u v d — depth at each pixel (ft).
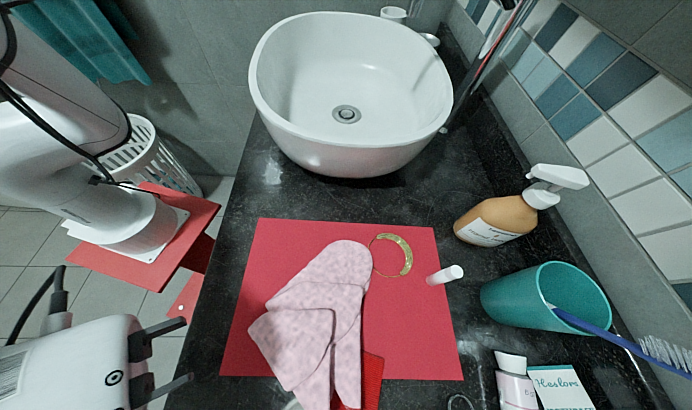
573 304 0.778
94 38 1.974
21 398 0.293
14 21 0.527
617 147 0.798
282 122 0.865
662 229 0.686
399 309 0.933
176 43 2.209
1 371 0.305
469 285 1.012
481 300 0.971
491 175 1.335
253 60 1.082
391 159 0.959
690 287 0.628
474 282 1.021
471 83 1.236
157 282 1.326
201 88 2.641
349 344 0.803
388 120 1.450
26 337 2.778
